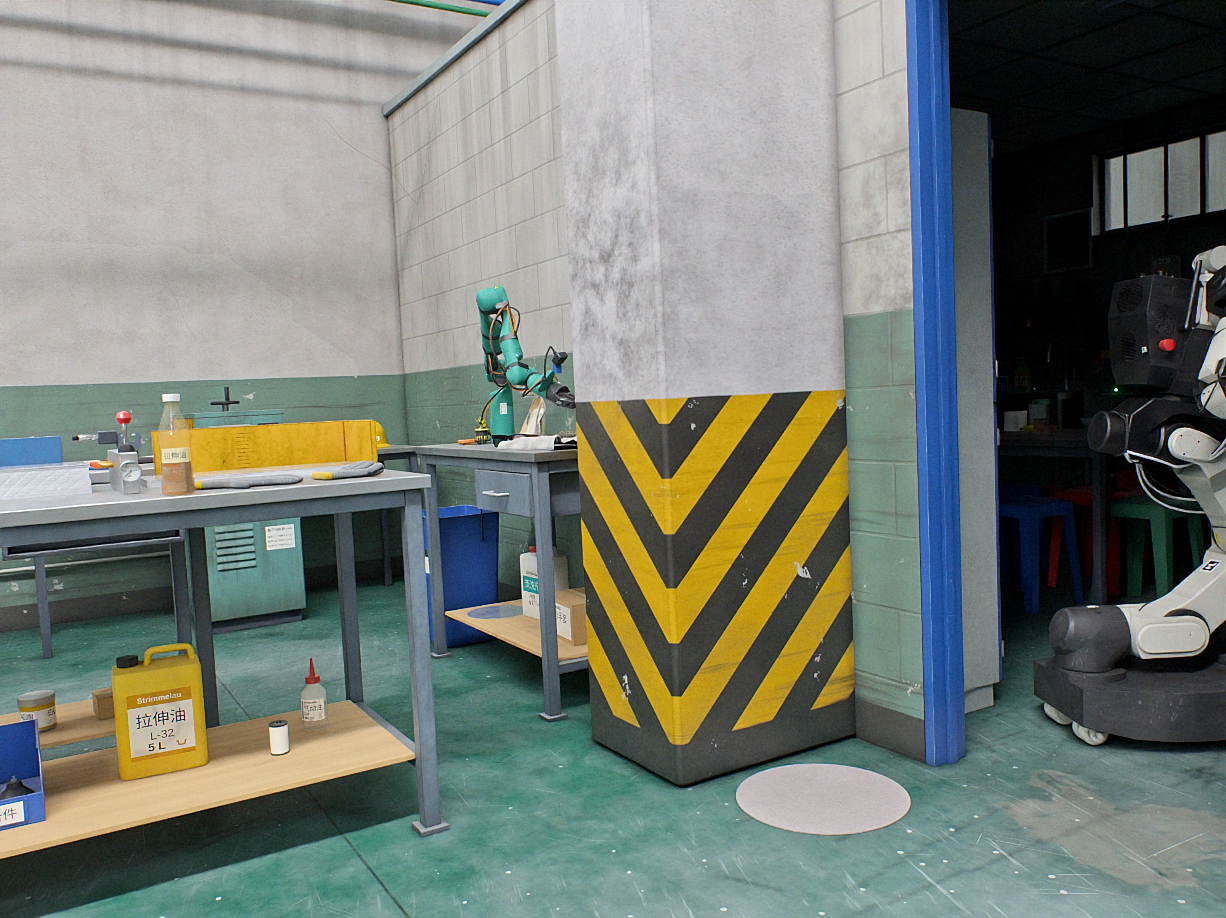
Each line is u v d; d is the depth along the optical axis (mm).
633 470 2568
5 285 4782
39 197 4843
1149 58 5098
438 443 5440
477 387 4925
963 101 5729
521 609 3898
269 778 2234
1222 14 4516
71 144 4907
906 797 2391
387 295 5769
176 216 5167
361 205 5672
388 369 5787
